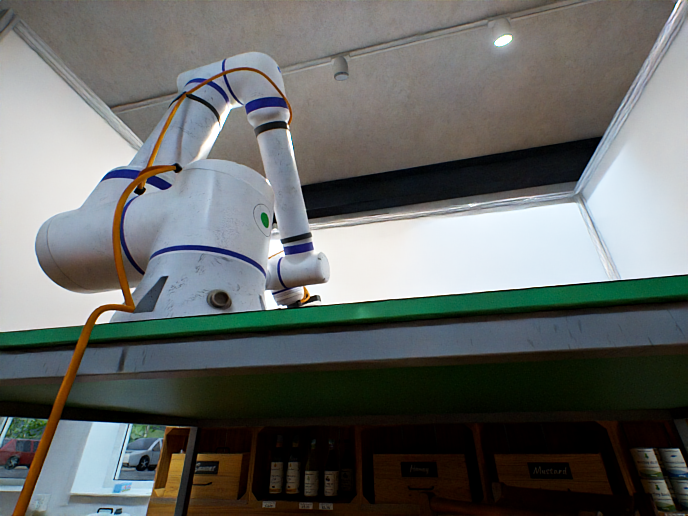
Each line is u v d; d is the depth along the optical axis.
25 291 0.974
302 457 1.903
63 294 1.078
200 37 1.797
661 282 0.265
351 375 0.558
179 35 1.791
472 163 2.421
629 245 1.400
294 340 0.317
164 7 1.687
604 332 0.265
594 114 2.122
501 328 0.283
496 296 0.287
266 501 1.553
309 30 1.761
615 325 0.266
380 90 2.019
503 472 1.426
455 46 1.812
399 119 2.175
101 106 1.266
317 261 0.957
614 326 0.266
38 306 1.003
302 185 2.664
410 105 2.094
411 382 0.629
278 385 0.652
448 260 1.732
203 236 0.446
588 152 2.274
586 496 1.116
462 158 2.421
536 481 1.387
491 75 1.935
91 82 2.009
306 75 1.953
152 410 1.139
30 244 1.002
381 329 0.305
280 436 1.724
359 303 0.311
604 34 1.752
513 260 1.658
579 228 1.665
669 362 0.480
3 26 0.978
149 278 0.422
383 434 1.866
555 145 2.278
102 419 1.105
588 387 0.705
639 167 1.285
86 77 1.985
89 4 1.682
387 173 2.506
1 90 0.975
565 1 1.622
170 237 0.451
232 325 0.328
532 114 2.130
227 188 0.493
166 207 0.484
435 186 2.428
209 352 0.330
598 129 2.209
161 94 2.063
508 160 2.392
